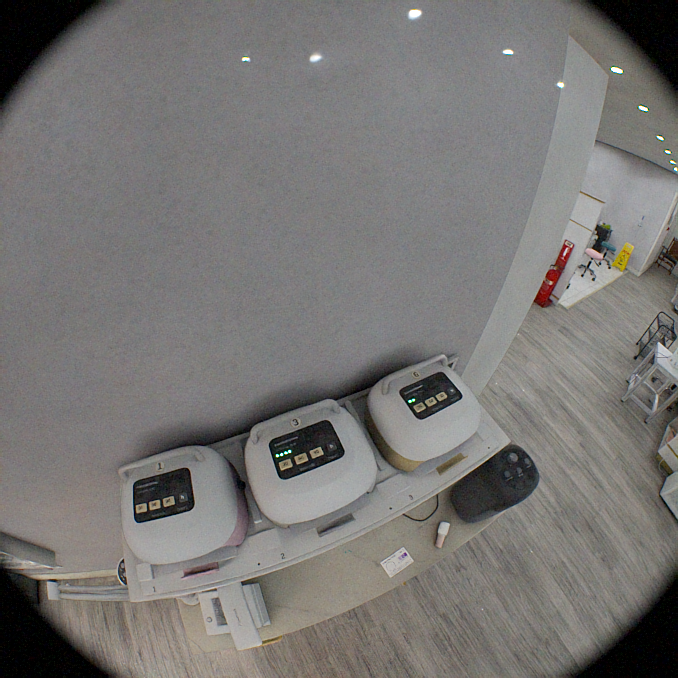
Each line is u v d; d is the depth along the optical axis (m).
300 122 0.232
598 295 3.289
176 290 0.290
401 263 0.421
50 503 0.400
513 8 0.181
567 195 0.578
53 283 0.205
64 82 0.103
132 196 0.205
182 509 0.319
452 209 0.390
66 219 0.180
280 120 0.223
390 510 0.423
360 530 0.404
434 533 0.678
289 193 0.279
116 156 0.174
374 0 0.160
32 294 0.195
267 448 0.405
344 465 0.388
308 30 0.169
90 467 0.396
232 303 0.338
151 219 0.229
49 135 0.124
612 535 1.071
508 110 0.301
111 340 0.283
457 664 0.739
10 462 0.280
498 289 0.610
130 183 0.197
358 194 0.314
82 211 0.185
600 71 0.324
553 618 0.807
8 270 0.163
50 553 0.542
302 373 0.490
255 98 0.199
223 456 0.445
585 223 2.287
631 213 3.738
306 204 0.296
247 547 0.368
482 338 0.866
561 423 1.797
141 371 0.333
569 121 0.407
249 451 0.415
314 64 0.196
